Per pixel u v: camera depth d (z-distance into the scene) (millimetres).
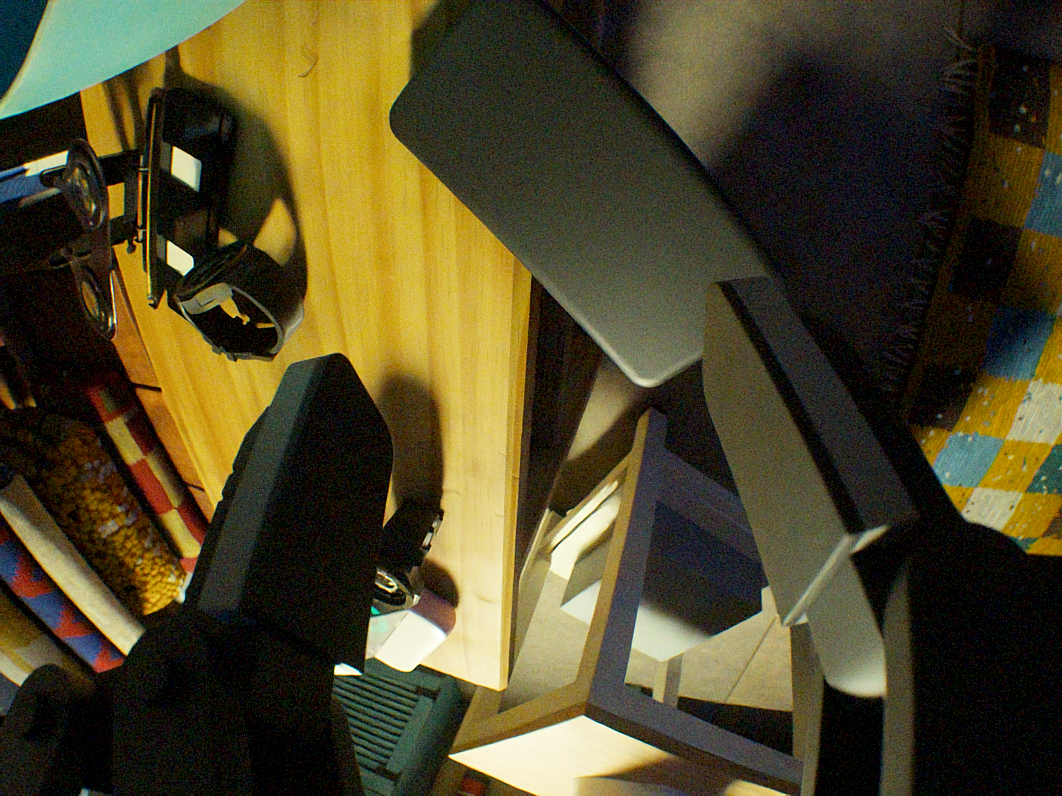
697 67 540
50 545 308
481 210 163
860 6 425
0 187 249
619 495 795
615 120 134
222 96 179
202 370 292
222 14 111
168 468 461
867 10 425
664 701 840
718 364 61
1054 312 517
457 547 308
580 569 885
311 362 60
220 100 180
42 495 327
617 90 129
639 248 155
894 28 424
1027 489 679
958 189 498
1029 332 550
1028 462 653
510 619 352
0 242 750
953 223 524
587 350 759
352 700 1626
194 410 323
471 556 309
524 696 1730
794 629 661
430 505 291
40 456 327
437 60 137
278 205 205
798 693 573
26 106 77
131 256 255
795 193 592
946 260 554
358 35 152
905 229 561
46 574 319
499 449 248
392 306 219
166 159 198
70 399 392
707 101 562
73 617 335
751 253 144
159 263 238
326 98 170
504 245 170
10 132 309
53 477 331
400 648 369
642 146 136
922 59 432
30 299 407
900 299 615
